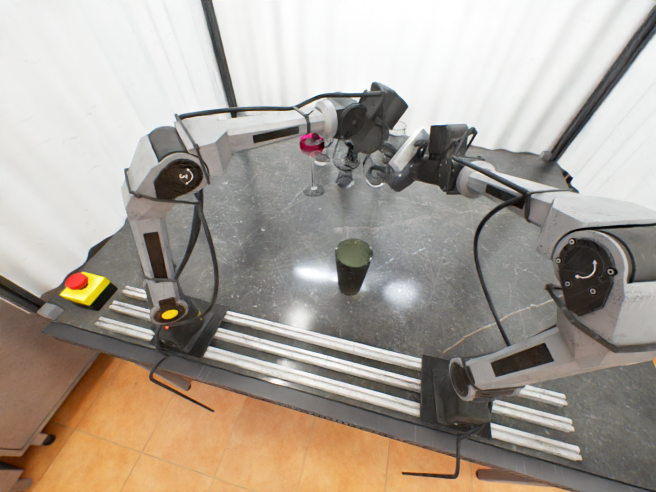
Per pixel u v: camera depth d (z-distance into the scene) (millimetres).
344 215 881
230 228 841
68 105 643
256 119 383
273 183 982
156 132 354
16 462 1137
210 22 1013
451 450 500
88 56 673
